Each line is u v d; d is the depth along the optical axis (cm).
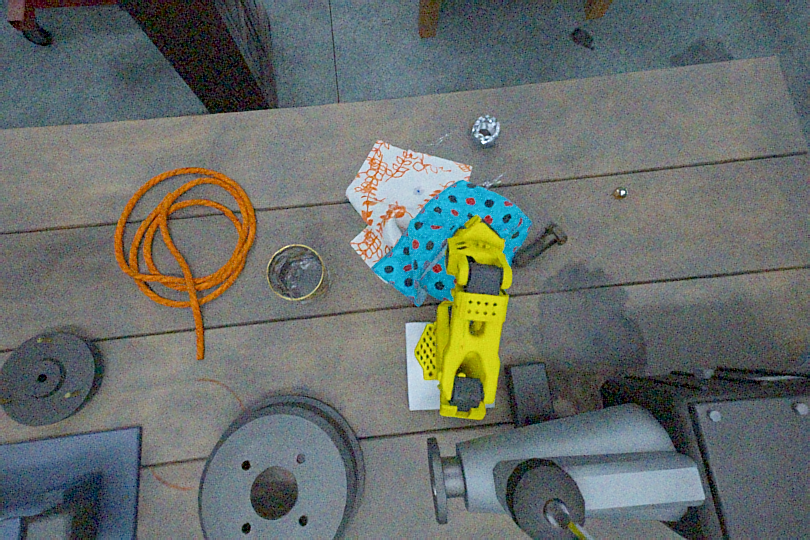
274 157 73.6
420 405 62.6
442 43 177.6
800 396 42.1
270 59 167.1
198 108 171.7
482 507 45.1
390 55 176.6
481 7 181.2
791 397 42.0
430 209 65.0
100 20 180.8
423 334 63.2
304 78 174.5
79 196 72.2
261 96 149.8
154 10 110.2
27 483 61.4
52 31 179.6
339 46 177.7
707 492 41.4
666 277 68.4
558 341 66.2
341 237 70.3
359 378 65.2
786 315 66.9
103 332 67.2
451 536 60.4
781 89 75.5
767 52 174.8
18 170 73.3
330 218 71.1
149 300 68.2
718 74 76.3
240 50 128.0
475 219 47.2
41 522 49.3
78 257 69.9
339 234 70.4
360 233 70.3
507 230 64.1
